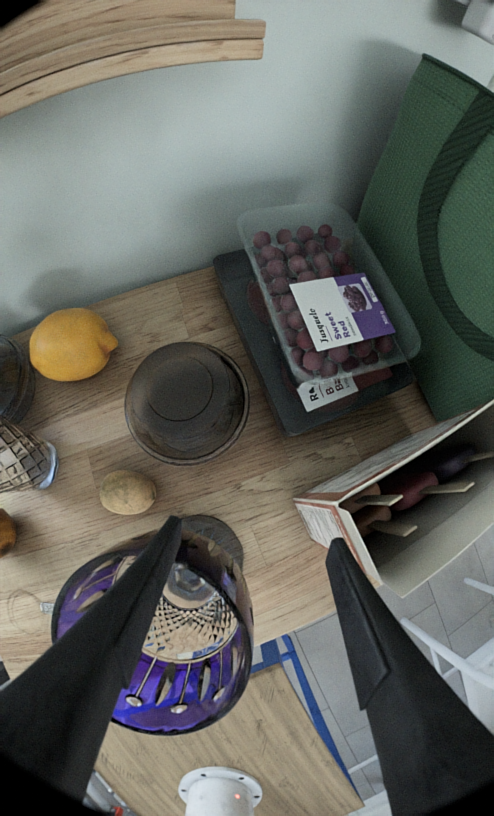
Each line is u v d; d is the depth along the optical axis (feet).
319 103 0.710
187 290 1.142
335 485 0.723
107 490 0.732
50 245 0.814
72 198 0.712
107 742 0.778
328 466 0.970
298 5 0.404
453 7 0.379
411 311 0.974
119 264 1.038
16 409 0.824
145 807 0.617
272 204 1.064
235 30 0.329
